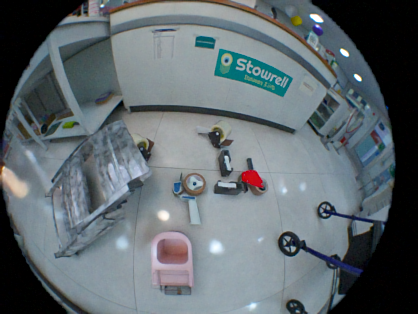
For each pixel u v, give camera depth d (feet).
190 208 1.575
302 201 1.941
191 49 1.529
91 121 1.817
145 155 1.917
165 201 1.710
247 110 2.786
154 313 0.629
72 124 1.635
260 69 1.759
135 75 1.877
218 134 2.117
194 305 0.821
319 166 2.765
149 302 0.751
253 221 1.667
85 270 0.724
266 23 0.798
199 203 1.764
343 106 2.153
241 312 0.702
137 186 1.115
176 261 0.808
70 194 0.960
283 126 3.256
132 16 0.674
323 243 1.290
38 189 1.021
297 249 0.995
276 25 0.756
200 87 2.300
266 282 1.028
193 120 2.870
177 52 1.569
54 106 1.908
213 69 1.913
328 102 3.376
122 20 0.675
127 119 2.674
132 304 0.647
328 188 2.268
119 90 2.493
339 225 1.494
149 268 1.104
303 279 0.884
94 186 1.600
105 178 1.289
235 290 0.992
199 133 2.619
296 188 2.122
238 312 0.709
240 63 1.727
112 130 1.646
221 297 0.922
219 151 2.395
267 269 1.175
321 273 0.803
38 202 0.872
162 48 1.453
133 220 1.461
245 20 0.869
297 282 0.883
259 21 0.808
